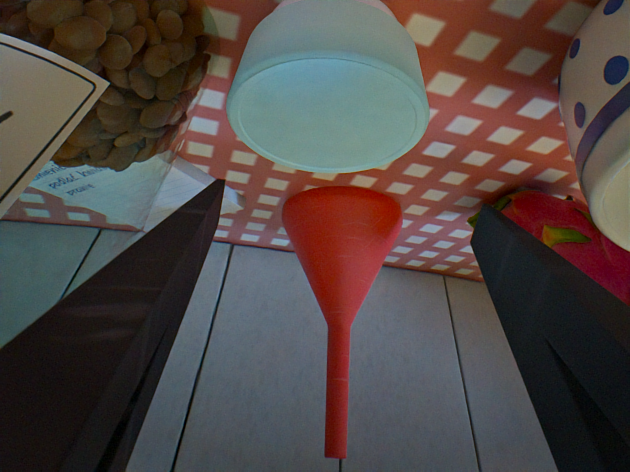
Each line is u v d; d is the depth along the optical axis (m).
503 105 0.180
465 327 0.333
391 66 0.098
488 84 0.170
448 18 0.144
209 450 0.235
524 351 0.056
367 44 0.100
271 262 0.316
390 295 0.329
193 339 0.266
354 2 0.116
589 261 0.178
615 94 0.086
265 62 0.098
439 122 0.191
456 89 0.173
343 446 0.183
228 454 0.236
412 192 0.246
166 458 0.228
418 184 0.238
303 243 0.237
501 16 0.143
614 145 0.083
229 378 0.258
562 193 0.240
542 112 0.183
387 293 0.330
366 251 0.230
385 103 0.107
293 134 0.119
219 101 0.184
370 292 0.325
